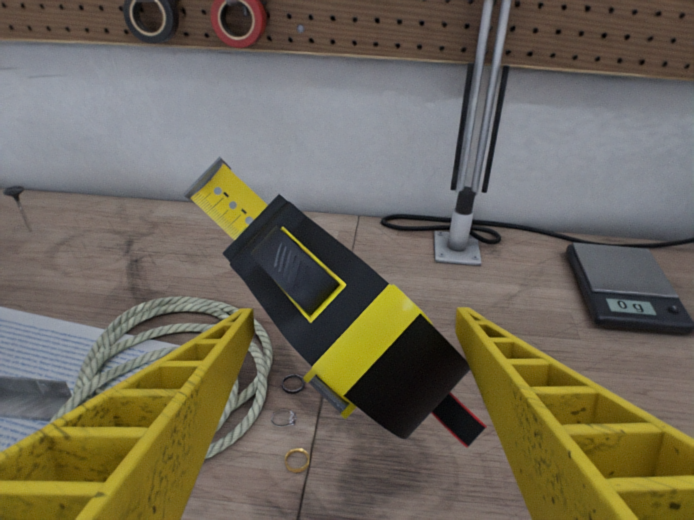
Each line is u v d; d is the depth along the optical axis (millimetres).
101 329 531
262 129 681
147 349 510
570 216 711
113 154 727
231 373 131
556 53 564
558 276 635
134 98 673
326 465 414
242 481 400
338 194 729
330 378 133
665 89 596
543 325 560
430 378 143
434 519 380
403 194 718
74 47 639
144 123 693
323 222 721
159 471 82
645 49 551
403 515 382
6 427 430
